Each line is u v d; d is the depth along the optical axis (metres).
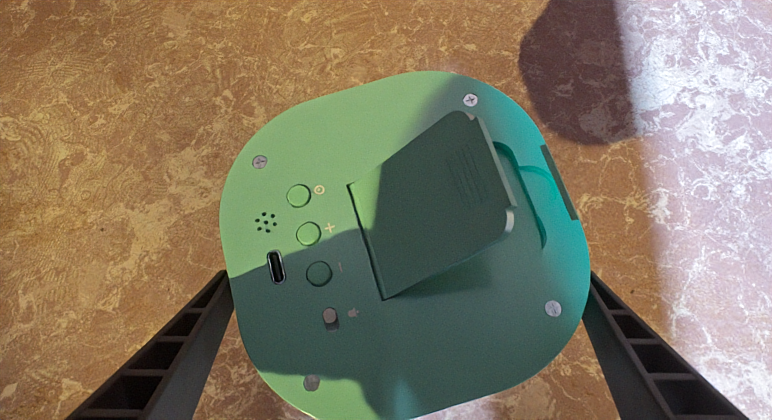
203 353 0.137
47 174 0.361
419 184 0.144
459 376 0.141
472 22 0.366
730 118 0.326
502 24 0.363
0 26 0.407
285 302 0.150
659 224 0.310
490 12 0.367
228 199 0.161
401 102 0.168
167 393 0.117
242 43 0.379
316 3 0.384
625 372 0.125
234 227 0.158
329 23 0.378
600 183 0.321
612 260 0.306
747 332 0.287
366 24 0.374
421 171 0.144
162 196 0.347
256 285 0.152
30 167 0.364
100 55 0.389
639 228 0.310
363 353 0.144
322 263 0.152
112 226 0.344
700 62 0.340
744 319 0.289
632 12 0.356
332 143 0.165
